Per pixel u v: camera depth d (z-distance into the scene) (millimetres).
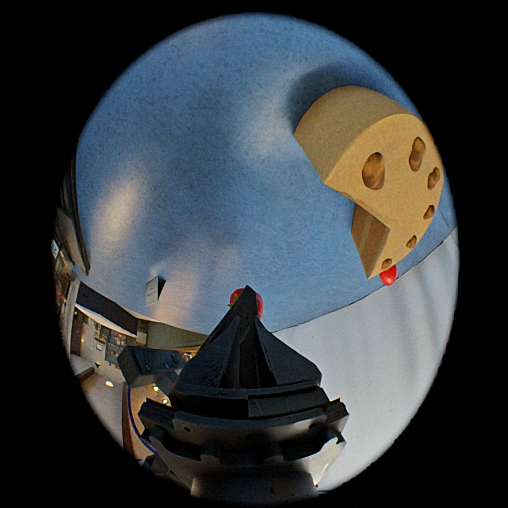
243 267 288
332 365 513
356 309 537
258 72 75
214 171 146
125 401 2037
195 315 516
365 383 384
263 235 226
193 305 436
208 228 208
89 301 716
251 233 221
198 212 185
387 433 185
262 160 141
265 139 124
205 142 120
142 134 95
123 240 203
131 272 284
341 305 546
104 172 105
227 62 65
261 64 69
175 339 2081
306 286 370
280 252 259
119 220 169
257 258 269
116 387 2825
